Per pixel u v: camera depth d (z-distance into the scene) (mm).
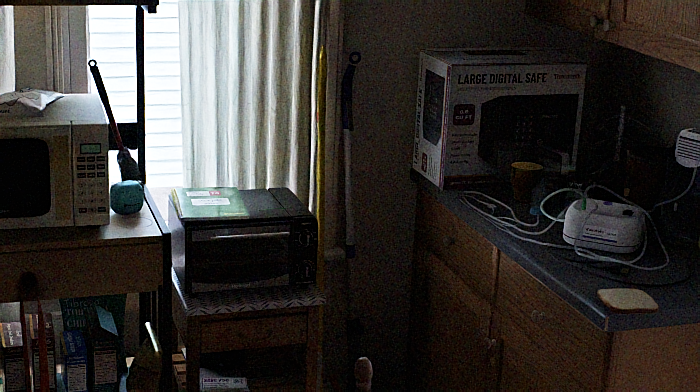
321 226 3113
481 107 3102
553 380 2622
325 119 3109
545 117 3174
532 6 3249
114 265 2566
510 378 2842
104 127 2497
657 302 2420
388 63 3234
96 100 2705
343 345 3463
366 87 3235
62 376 2830
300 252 2799
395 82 3258
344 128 3217
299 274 2816
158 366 2713
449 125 3088
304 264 2804
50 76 2934
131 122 2898
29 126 2452
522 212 2984
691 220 2803
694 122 3070
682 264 2653
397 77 3256
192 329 2754
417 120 3292
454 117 3086
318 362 3122
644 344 2430
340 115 3211
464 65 3052
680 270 2614
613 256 2686
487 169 3166
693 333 2463
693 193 2797
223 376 2946
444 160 3117
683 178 2828
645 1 2705
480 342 3001
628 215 2706
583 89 3185
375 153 3305
